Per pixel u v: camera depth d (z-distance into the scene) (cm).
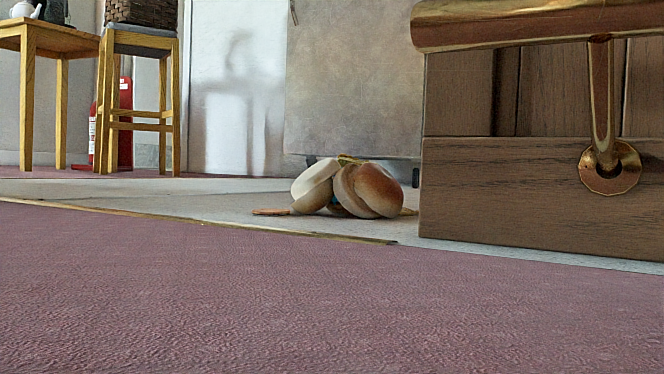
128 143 350.3
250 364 21.7
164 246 50.6
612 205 53.2
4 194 108.0
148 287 34.1
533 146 56.9
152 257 44.7
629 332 28.1
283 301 31.8
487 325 28.4
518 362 23.1
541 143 56.5
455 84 61.6
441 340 25.7
